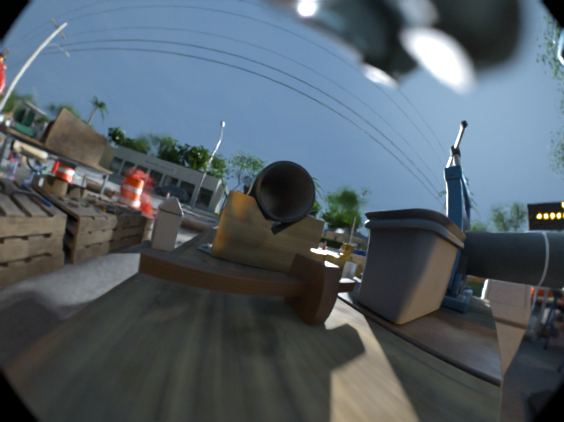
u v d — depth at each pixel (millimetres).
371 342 88
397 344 81
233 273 106
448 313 130
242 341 73
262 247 264
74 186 752
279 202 507
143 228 1602
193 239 295
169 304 78
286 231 281
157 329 51
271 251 269
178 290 101
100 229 765
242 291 103
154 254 77
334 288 123
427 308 129
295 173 322
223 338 70
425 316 132
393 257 153
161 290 88
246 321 97
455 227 122
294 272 158
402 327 110
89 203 822
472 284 666
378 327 114
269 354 67
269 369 54
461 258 197
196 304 94
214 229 568
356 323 123
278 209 489
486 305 126
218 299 116
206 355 51
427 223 117
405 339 90
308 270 141
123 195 2180
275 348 74
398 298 125
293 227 286
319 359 68
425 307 127
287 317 120
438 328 94
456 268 178
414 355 61
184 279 83
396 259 148
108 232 886
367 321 128
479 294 561
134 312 52
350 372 55
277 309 131
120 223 1070
